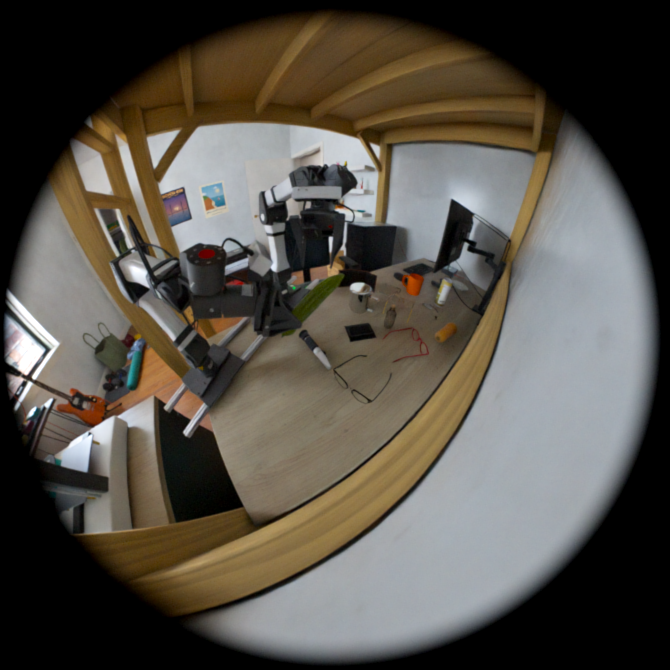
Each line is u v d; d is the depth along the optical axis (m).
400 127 0.708
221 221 2.173
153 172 0.353
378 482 0.103
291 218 0.283
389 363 0.549
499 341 0.207
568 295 0.052
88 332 0.896
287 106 0.483
